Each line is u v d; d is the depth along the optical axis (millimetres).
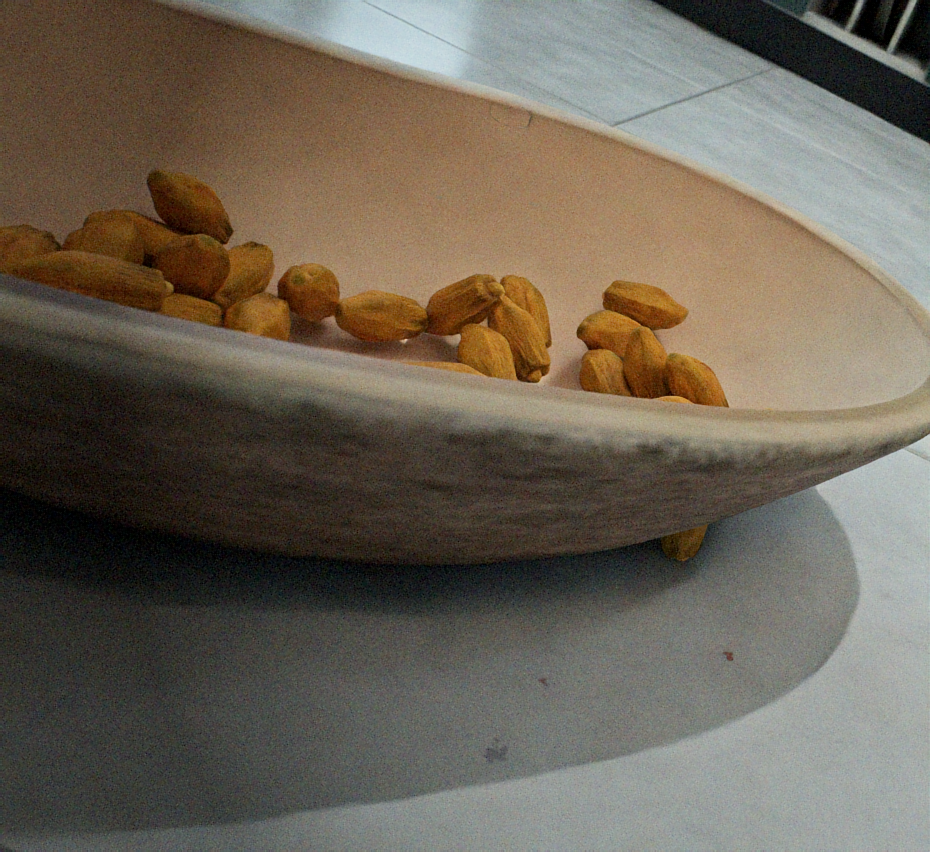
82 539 307
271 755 275
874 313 522
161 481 262
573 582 393
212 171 435
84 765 251
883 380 482
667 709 358
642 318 514
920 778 387
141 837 242
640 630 387
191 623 299
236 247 415
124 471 256
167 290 350
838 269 546
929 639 474
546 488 299
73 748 253
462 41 1040
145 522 291
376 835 269
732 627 414
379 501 285
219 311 380
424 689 317
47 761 247
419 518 300
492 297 453
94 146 402
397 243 485
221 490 268
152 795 252
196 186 397
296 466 260
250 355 233
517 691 334
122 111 410
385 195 483
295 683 298
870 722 402
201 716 276
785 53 2027
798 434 337
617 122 1049
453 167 501
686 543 425
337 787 276
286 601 322
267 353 236
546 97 1001
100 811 243
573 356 507
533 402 274
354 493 278
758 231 558
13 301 211
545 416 273
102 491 268
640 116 1120
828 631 442
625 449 293
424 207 494
